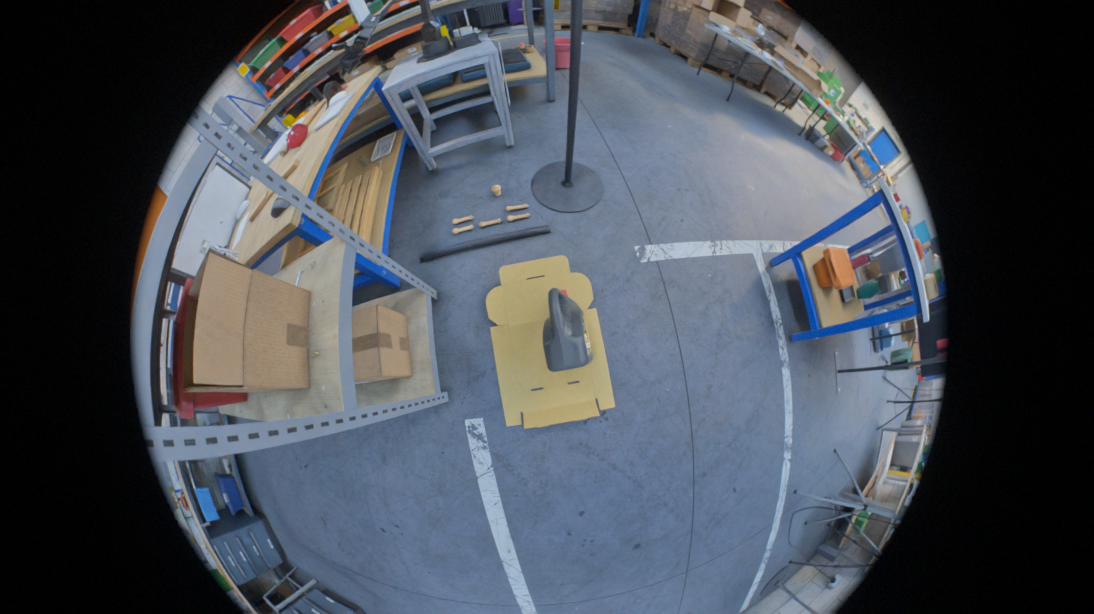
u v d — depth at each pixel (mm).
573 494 786
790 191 961
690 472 767
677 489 759
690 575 649
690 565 666
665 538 717
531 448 825
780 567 518
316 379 368
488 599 691
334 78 1566
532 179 997
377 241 798
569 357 673
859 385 690
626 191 973
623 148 1023
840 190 976
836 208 933
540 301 888
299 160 391
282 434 199
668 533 721
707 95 1158
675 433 801
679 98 1128
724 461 759
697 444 785
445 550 754
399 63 549
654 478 776
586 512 769
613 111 1087
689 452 783
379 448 845
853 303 596
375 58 1379
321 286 401
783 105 1271
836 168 1049
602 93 1132
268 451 853
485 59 518
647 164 999
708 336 852
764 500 688
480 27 1729
